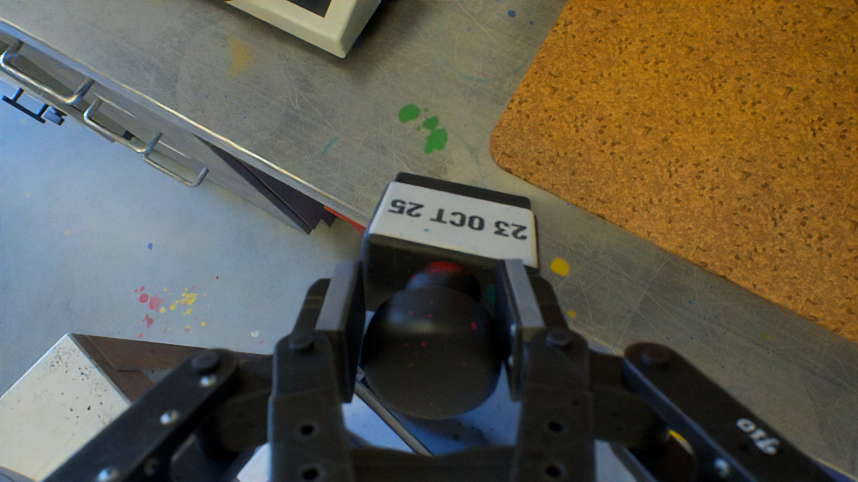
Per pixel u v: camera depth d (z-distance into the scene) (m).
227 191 1.354
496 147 0.356
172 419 0.095
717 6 0.367
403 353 0.134
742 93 0.351
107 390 0.327
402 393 0.141
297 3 0.359
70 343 0.336
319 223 1.313
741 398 0.311
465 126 0.366
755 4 0.365
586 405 0.090
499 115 0.366
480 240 0.167
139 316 1.293
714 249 0.328
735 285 0.327
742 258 0.325
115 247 1.341
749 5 0.366
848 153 0.336
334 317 0.126
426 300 0.135
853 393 0.307
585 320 0.329
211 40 0.399
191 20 0.405
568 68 0.365
